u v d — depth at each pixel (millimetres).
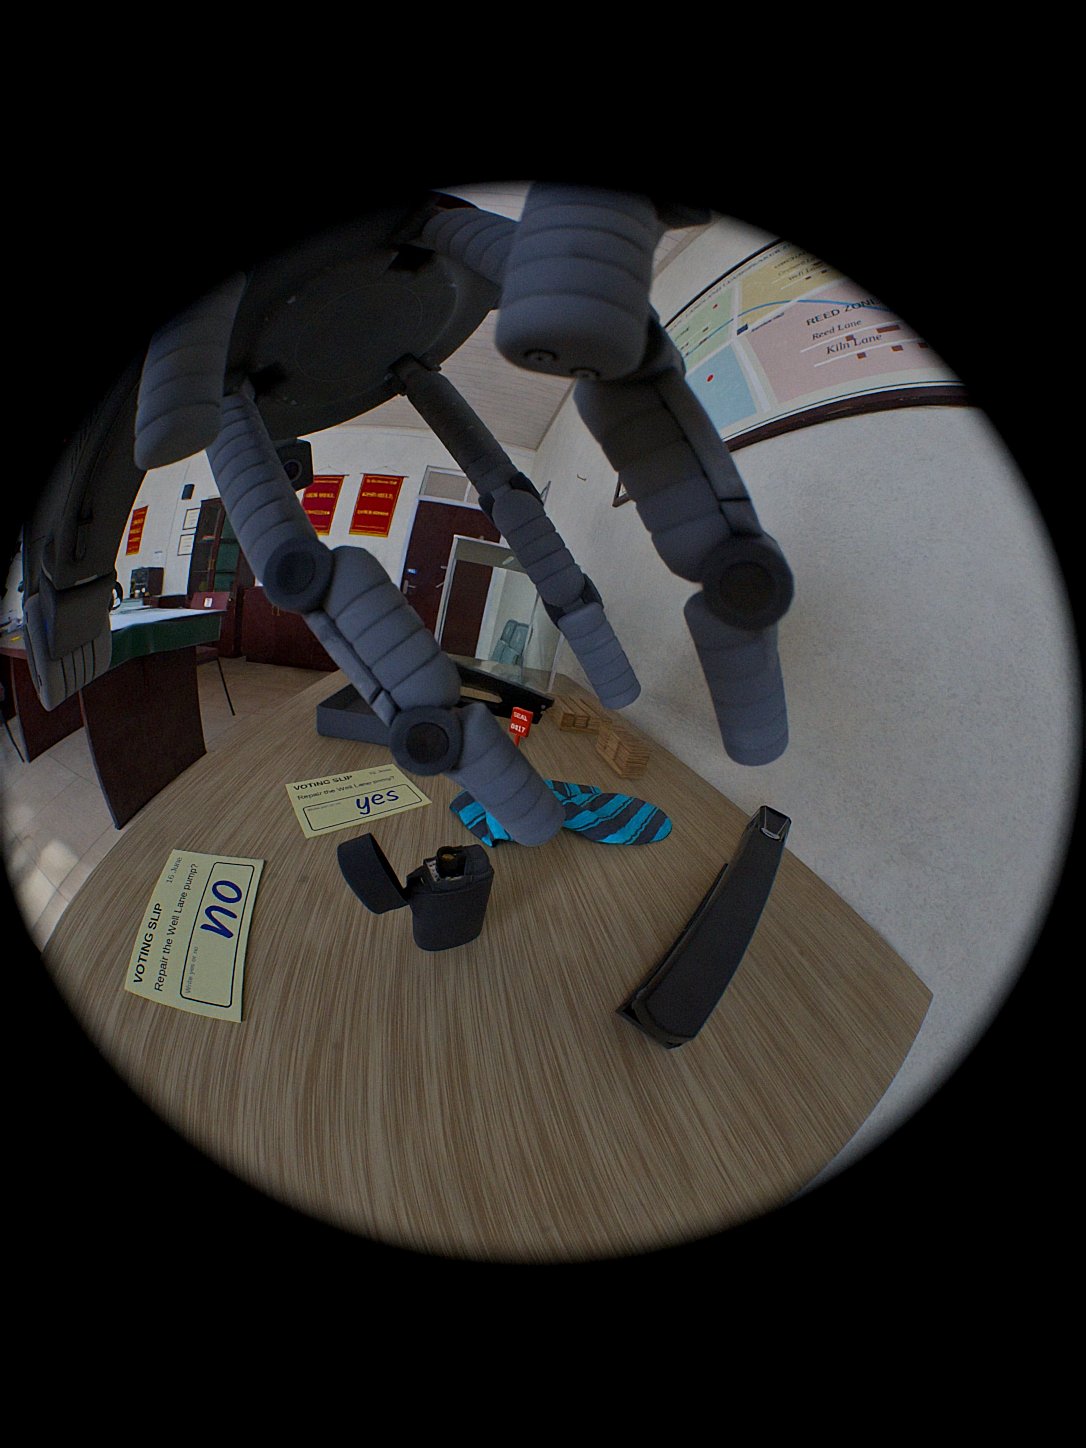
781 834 165
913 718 158
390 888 94
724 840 268
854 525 199
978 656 84
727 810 333
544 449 2389
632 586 712
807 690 286
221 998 54
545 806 75
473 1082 67
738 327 215
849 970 108
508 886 177
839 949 129
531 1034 92
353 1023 76
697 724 469
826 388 142
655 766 423
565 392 1738
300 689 2334
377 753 289
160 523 1812
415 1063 69
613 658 103
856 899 178
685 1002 79
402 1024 84
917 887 118
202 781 162
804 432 221
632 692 108
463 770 67
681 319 365
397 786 245
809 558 272
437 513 2998
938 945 70
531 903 168
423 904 109
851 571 218
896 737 175
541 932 149
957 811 99
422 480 2808
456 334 52
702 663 55
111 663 417
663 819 283
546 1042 89
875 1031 51
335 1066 55
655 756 462
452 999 102
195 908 82
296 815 177
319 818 182
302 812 181
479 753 65
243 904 101
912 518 123
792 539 293
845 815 219
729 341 260
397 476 2711
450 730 61
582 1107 60
